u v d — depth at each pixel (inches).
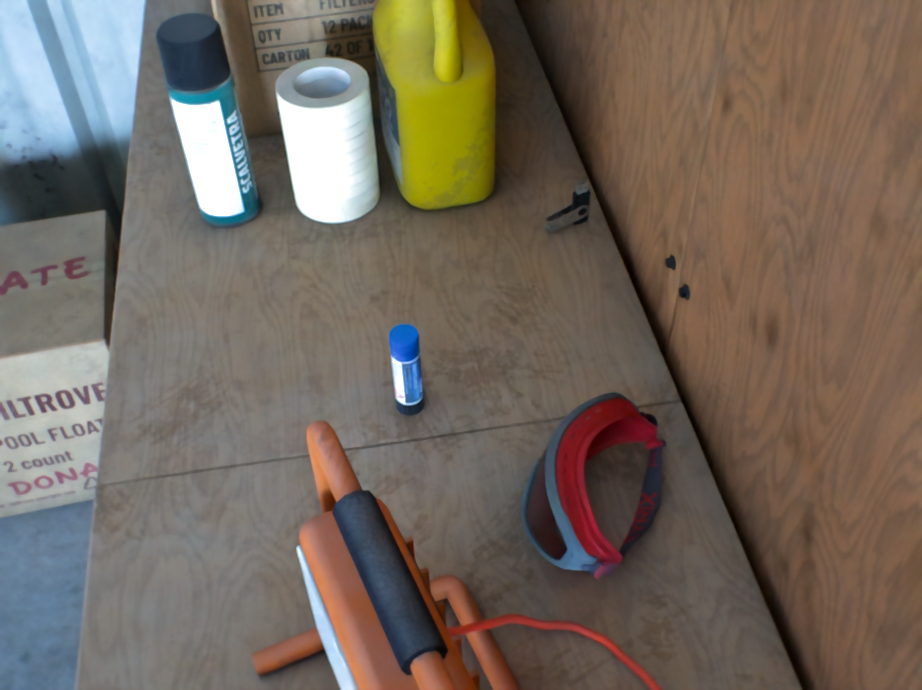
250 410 36.17
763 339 29.22
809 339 26.22
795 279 26.57
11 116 81.90
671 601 30.58
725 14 28.76
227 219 42.92
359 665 21.37
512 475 33.94
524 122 48.14
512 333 38.51
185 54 37.26
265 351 38.16
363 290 40.35
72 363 67.05
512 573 31.36
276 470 34.30
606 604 30.56
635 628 29.99
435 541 32.23
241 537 32.49
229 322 39.27
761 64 26.84
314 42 44.85
